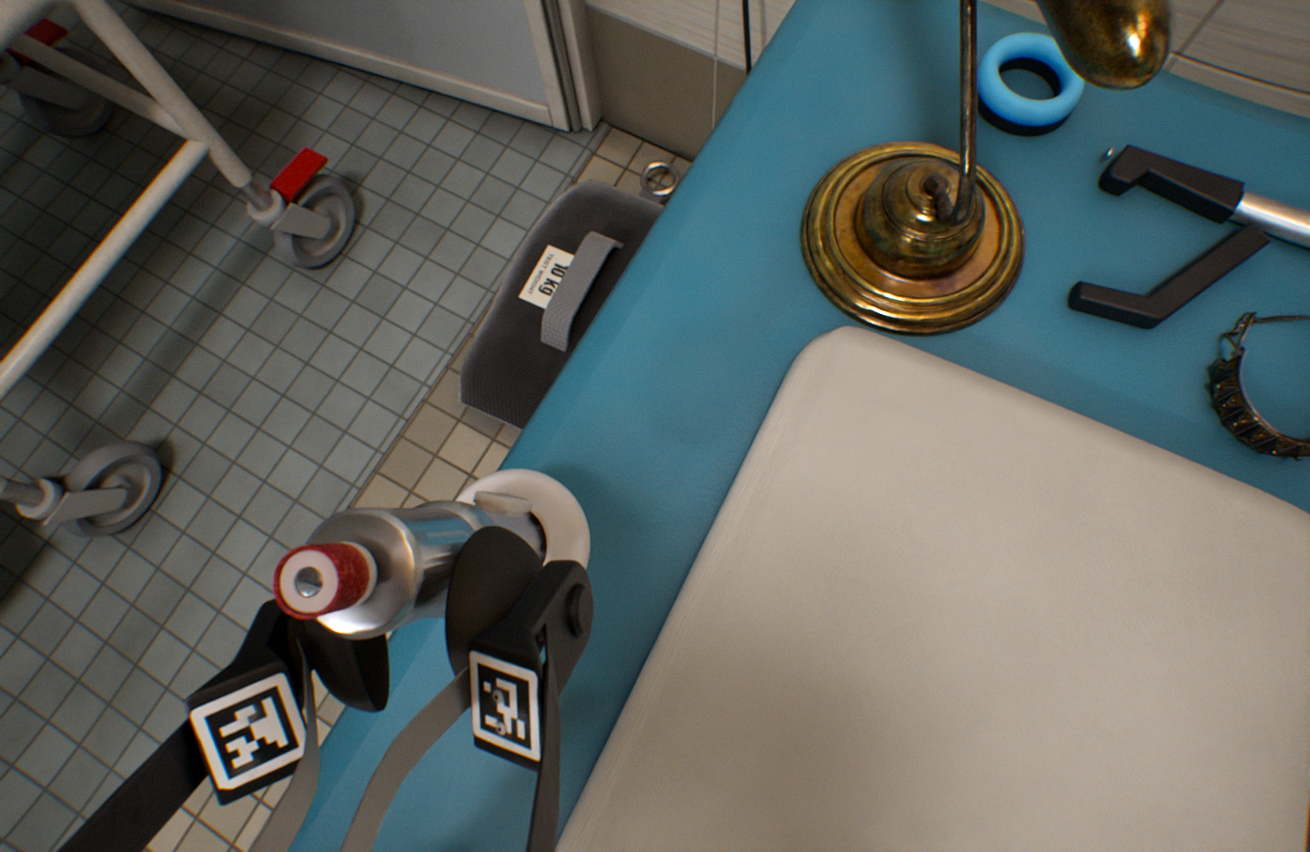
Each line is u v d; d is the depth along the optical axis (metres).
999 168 0.419
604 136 1.106
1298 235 0.386
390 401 0.991
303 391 1.003
